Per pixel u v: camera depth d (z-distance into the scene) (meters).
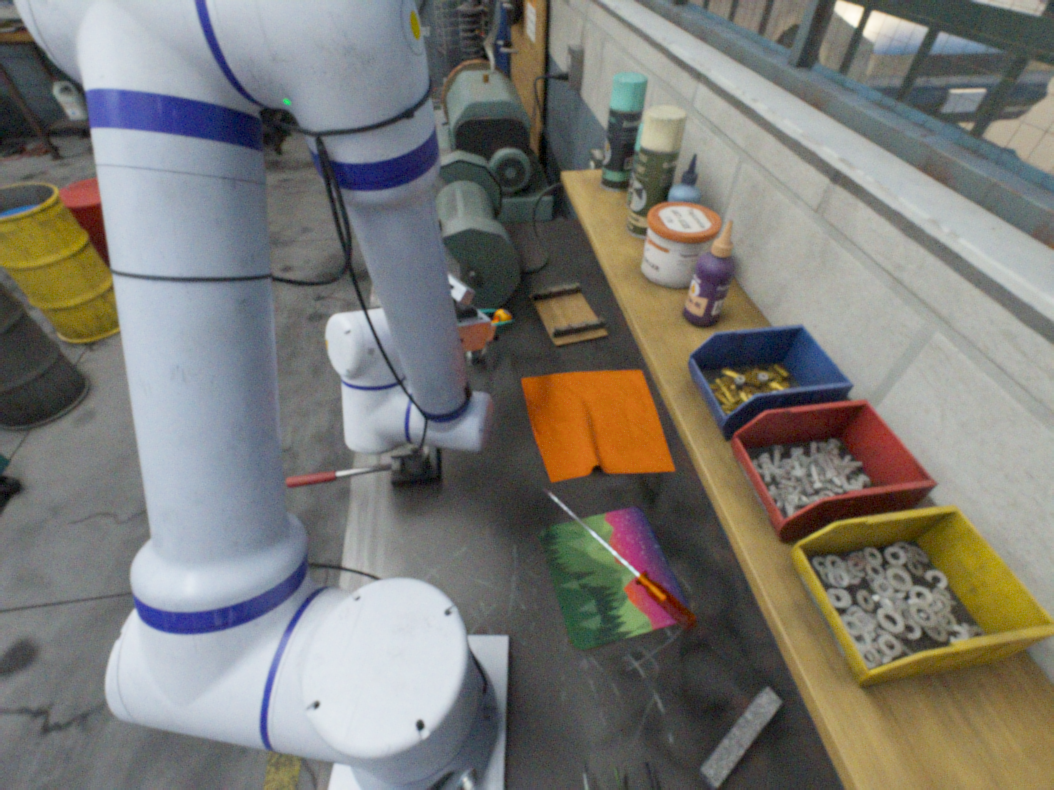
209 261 0.397
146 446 0.433
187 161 0.372
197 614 0.454
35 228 2.208
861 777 0.362
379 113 0.379
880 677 0.384
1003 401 0.426
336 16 0.329
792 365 0.631
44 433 2.170
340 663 0.477
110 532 1.850
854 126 0.605
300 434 2.181
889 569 0.445
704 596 0.818
